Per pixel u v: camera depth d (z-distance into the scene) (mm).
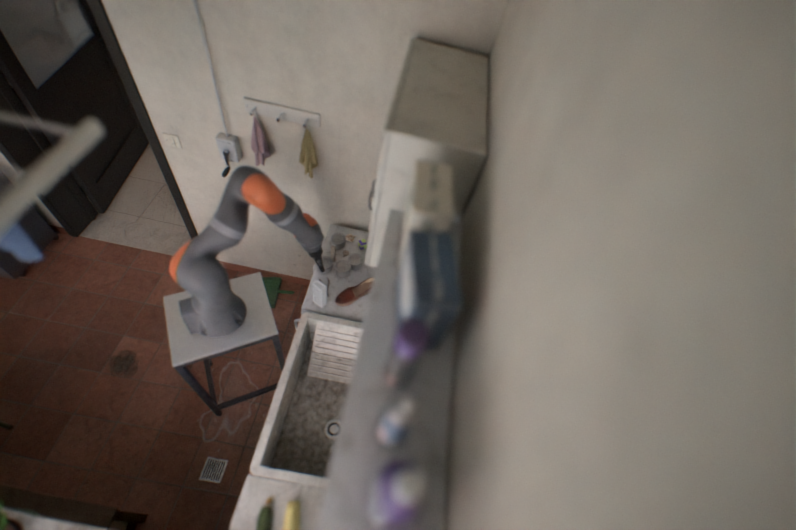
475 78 1337
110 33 1606
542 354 498
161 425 2282
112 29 1598
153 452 2195
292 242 2619
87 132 766
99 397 2310
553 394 447
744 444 218
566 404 414
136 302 2698
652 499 273
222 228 1487
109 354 2464
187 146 2063
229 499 2130
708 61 311
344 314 2000
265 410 2435
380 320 983
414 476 540
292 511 1374
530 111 783
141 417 2288
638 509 284
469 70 1364
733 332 239
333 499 737
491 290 791
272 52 1596
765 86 254
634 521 285
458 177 1167
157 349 2536
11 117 761
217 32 1559
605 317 378
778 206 228
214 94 1789
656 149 354
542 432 452
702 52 320
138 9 1526
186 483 2138
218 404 2284
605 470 329
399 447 813
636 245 354
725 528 218
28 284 2636
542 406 467
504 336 655
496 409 617
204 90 1779
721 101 289
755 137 253
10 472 2021
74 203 2815
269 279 2991
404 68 1296
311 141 1884
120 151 3196
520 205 720
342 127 1844
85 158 2818
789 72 239
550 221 564
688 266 287
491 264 833
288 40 1548
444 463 810
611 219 405
